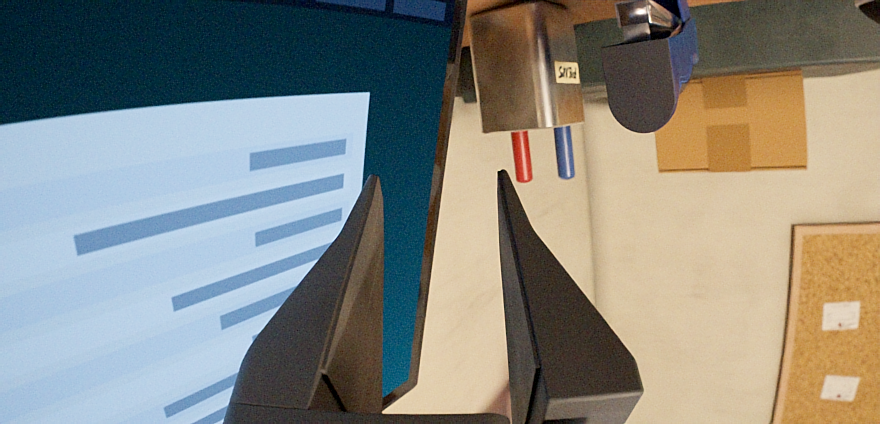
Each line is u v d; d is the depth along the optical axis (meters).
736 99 0.452
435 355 0.538
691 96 0.484
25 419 0.079
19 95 0.068
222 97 0.109
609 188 1.102
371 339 0.131
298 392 0.087
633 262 1.101
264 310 0.142
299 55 0.125
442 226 0.561
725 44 0.391
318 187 0.147
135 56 0.087
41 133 0.074
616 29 0.446
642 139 1.036
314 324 0.100
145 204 0.099
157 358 0.111
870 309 0.781
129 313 0.101
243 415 0.082
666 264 1.057
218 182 0.116
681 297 1.048
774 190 0.891
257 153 0.124
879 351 0.774
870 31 0.311
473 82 0.546
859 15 0.314
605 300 1.158
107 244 0.093
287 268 0.145
